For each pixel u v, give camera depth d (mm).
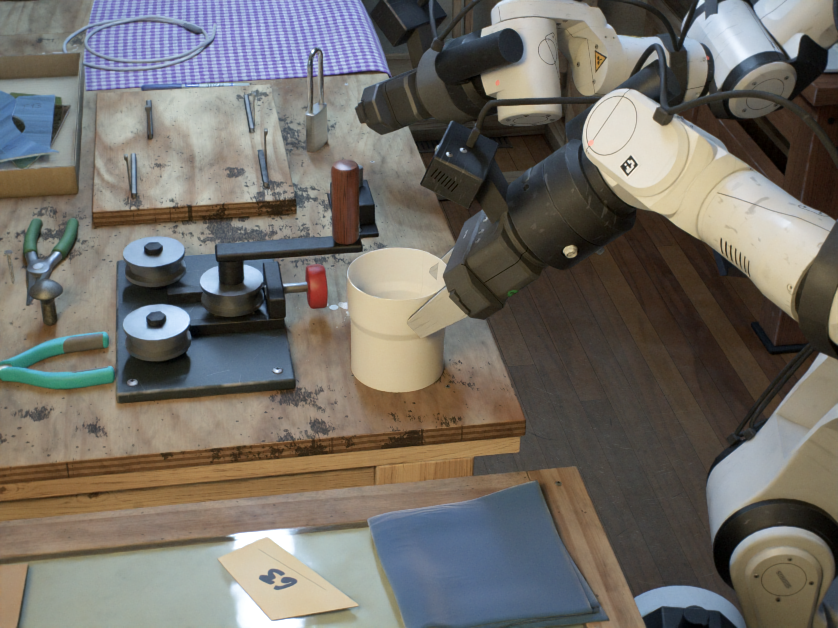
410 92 1515
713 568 2388
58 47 1964
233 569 1112
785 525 1525
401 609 1064
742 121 3524
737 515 1547
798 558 1515
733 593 2337
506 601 1077
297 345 1347
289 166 1667
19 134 1689
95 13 2074
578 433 2699
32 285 1421
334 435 1229
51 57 1855
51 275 1447
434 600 1069
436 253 1500
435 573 1100
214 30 2014
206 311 1372
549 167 1150
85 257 1479
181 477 1224
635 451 2655
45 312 1357
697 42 1513
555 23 1431
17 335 1352
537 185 1152
